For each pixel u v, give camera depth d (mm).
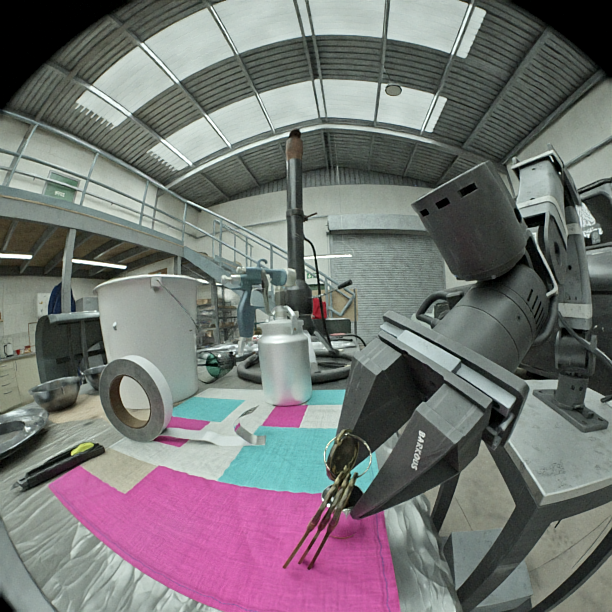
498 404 82
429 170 5367
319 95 3040
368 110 3410
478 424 79
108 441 236
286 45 1424
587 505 90
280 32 1056
